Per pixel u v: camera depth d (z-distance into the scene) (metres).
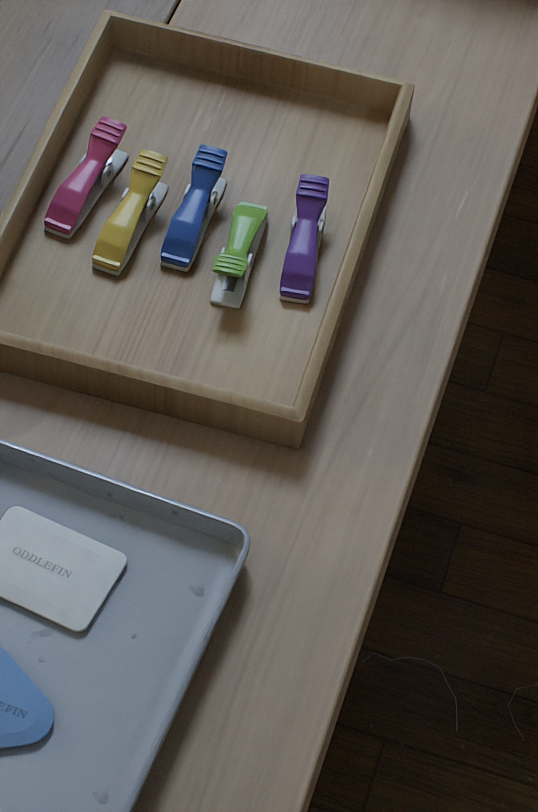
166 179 0.802
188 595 0.679
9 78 0.838
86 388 0.731
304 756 0.647
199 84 0.838
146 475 0.714
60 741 0.641
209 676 0.664
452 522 1.755
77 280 0.765
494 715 1.637
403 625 1.685
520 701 1.646
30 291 0.760
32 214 0.785
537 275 1.947
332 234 0.788
